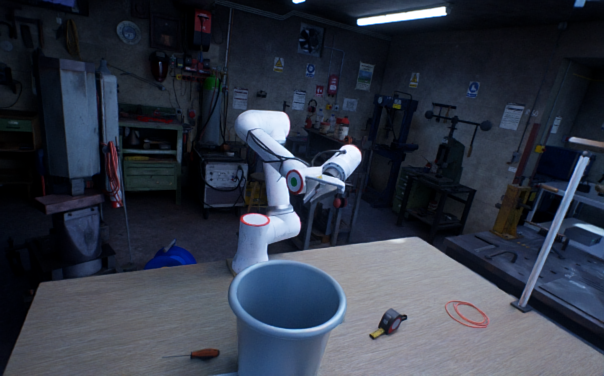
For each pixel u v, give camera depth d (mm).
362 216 4570
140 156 3665
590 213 5705
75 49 3548
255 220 1242
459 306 1296
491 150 3982
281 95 4850
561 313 1600
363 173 3417
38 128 3533
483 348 1088
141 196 4087
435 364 990
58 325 919
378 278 1403
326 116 5344
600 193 4157
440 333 1127
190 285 1171
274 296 925
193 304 1081
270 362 711
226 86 4384
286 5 4437
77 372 794
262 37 4433
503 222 2342
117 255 2820
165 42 3907
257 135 1137
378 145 5340
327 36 4871
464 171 4307
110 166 1917
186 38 4010
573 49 3231
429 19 4014
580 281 1861
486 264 1929
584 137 5751
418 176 4238
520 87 3672
